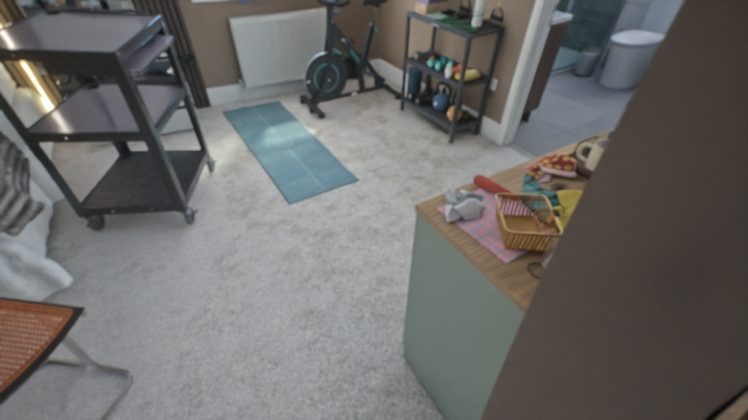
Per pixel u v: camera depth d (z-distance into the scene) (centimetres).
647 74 40.3
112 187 242.7
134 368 172.7
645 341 50.2
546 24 266.3
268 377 167.8
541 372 69.4
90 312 195.4
